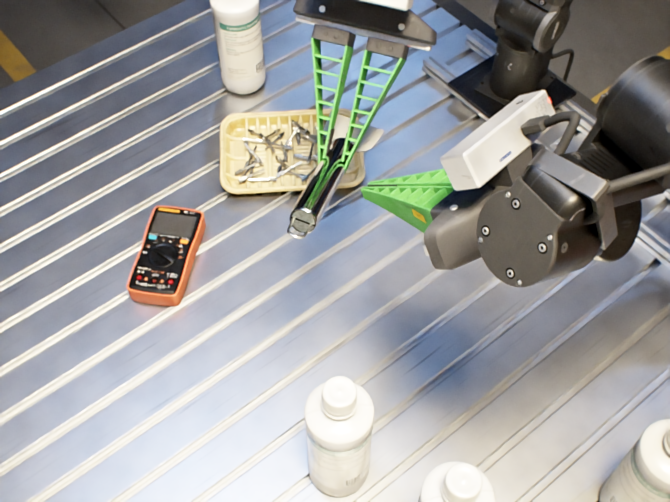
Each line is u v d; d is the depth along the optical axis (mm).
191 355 950
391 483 867
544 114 561
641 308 988
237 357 949
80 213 1065
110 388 926
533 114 555
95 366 942
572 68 2473
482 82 1160
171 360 960
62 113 1167
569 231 469
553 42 1059
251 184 1091
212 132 1154
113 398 933
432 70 1195
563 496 859
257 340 961
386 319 978
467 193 584
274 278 1010
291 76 1207
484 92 1147
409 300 993
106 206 1071
